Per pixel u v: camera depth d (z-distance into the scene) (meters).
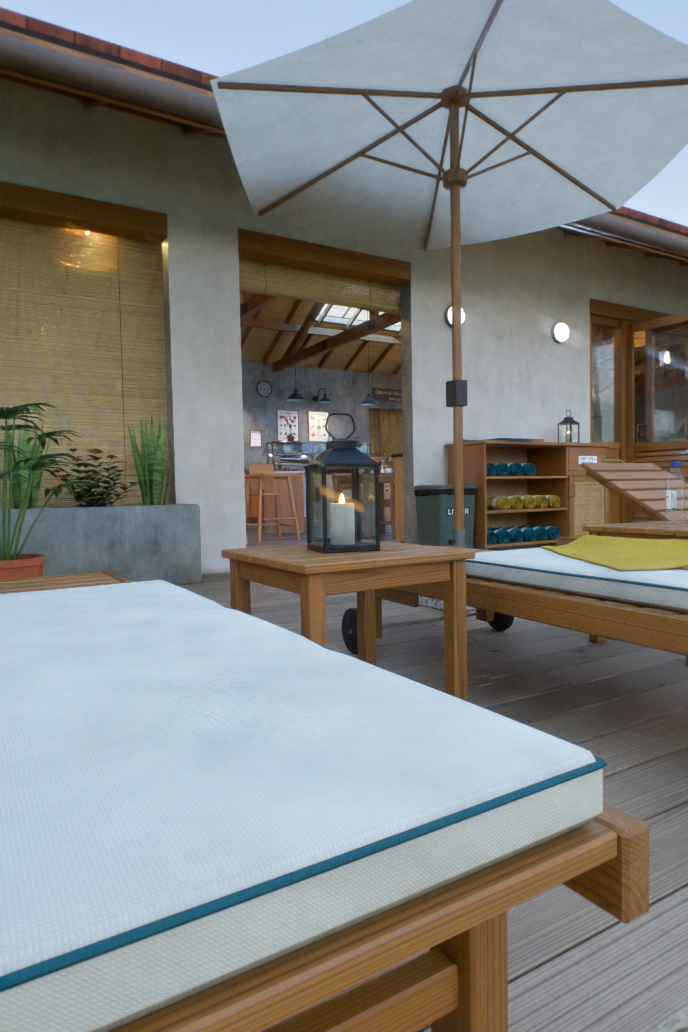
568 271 6.290
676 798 1.168
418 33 2.394
